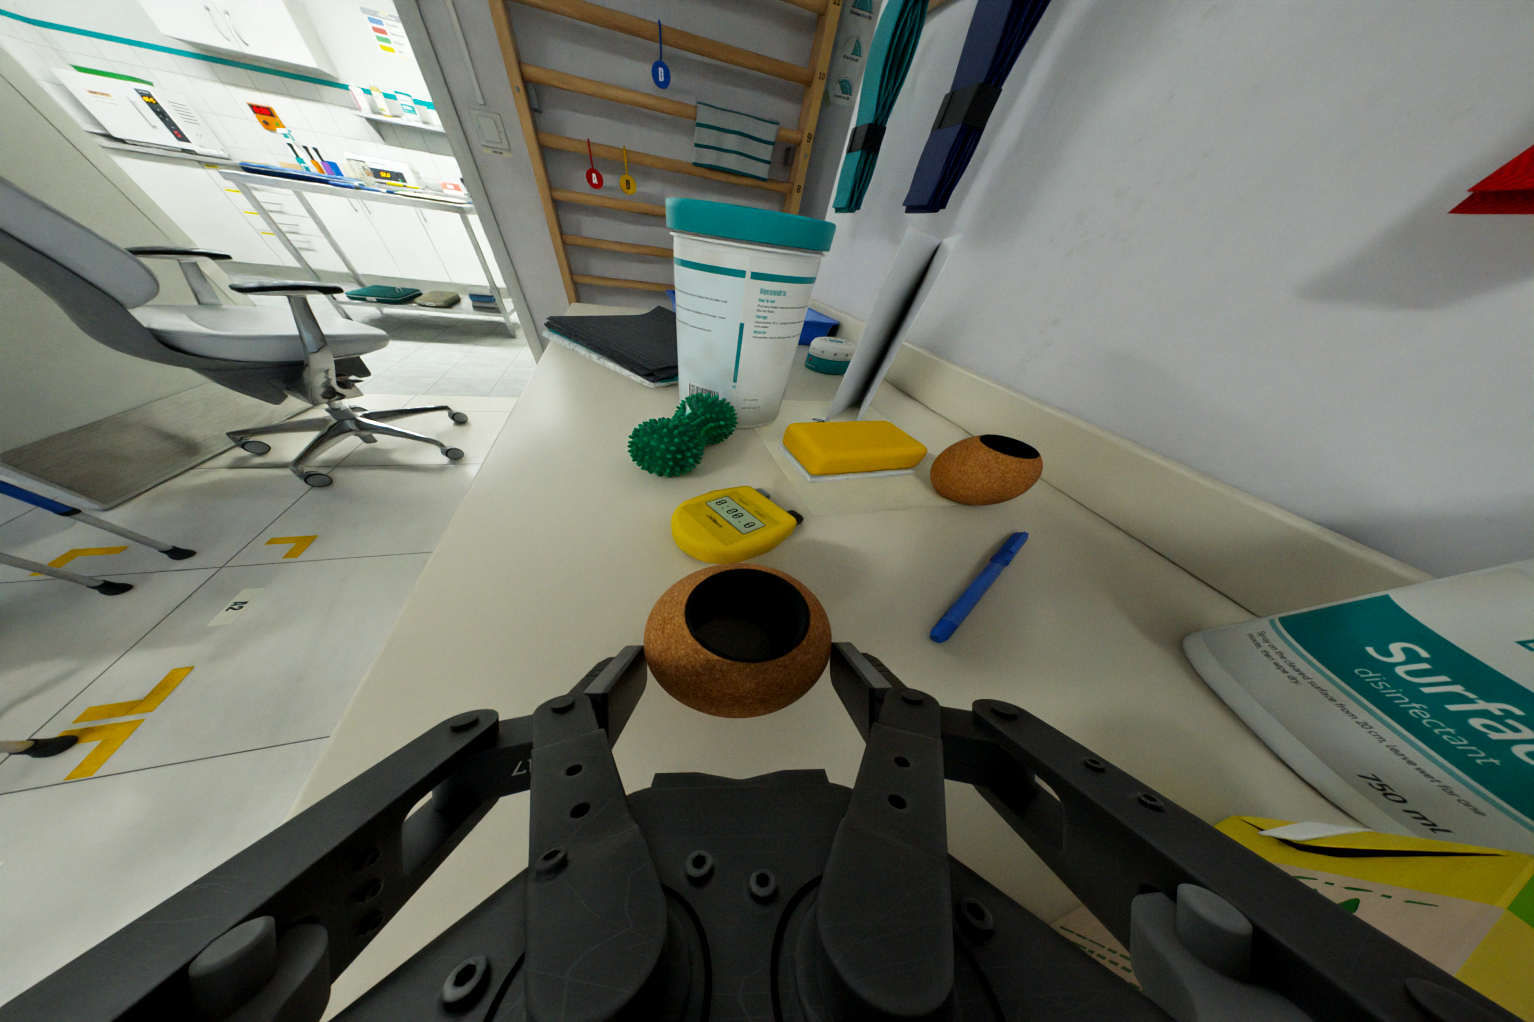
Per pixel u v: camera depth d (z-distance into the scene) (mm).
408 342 2337
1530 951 66
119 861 524
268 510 1080
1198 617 201
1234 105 206
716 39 1011
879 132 422
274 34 2256
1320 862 93
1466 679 108
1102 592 207
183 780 599
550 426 279
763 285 216
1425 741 113
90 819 553
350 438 1421
